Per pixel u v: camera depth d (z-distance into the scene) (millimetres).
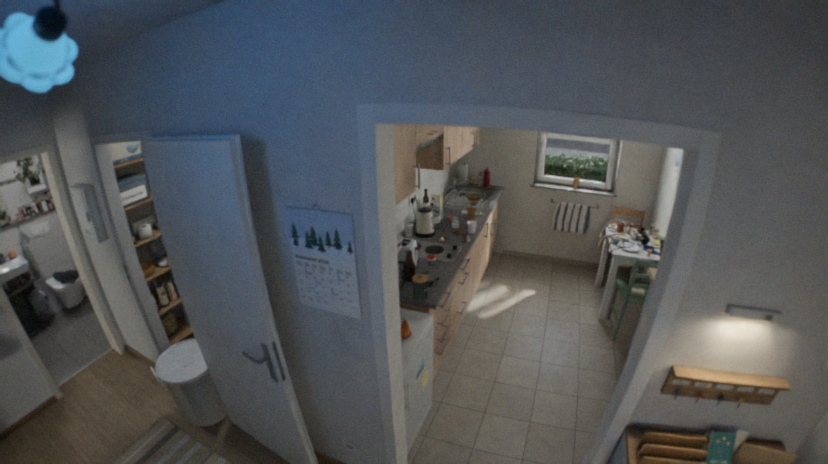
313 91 1141
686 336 976
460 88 974
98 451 1866
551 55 850
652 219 3802
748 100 684
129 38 1359
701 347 966
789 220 732
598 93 842
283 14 1068
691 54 707
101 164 1938
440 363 2717
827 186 654
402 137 2130
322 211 1303
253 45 1154
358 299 1400
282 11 1064
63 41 420
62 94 1849
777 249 771
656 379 1069
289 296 1563
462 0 872
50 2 664
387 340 1422
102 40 1250
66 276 3183
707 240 856
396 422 1665
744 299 859
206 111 1353
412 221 3372
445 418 2426
